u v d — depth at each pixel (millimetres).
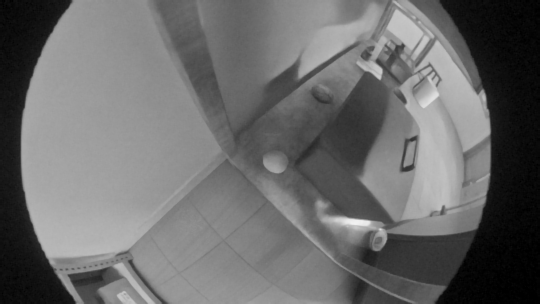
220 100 210
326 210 382
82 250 144
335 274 453
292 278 461
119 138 180
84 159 125
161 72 171
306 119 480
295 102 502
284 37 302
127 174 244
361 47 717
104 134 147
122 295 194
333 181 296
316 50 478
